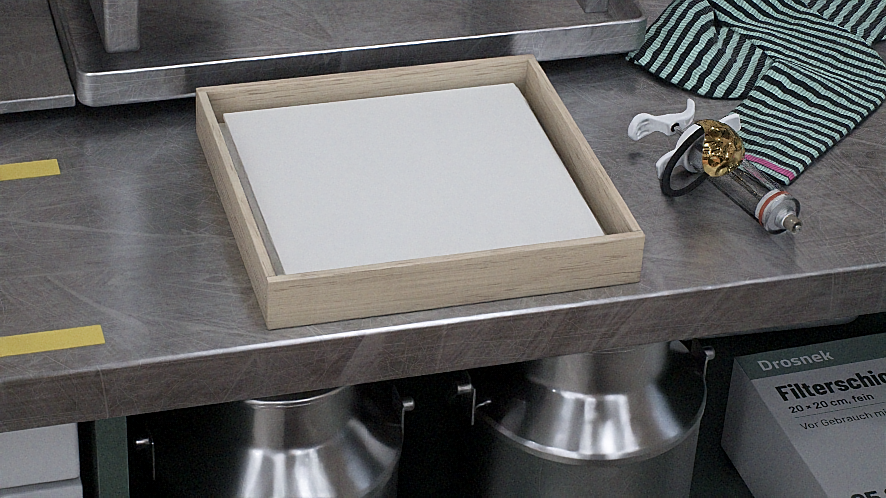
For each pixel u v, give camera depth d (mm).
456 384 1663
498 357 1361
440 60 1538
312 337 1315
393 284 1324
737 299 1389
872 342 1883
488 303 1351
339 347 1323
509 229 1381
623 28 1565
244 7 1603
